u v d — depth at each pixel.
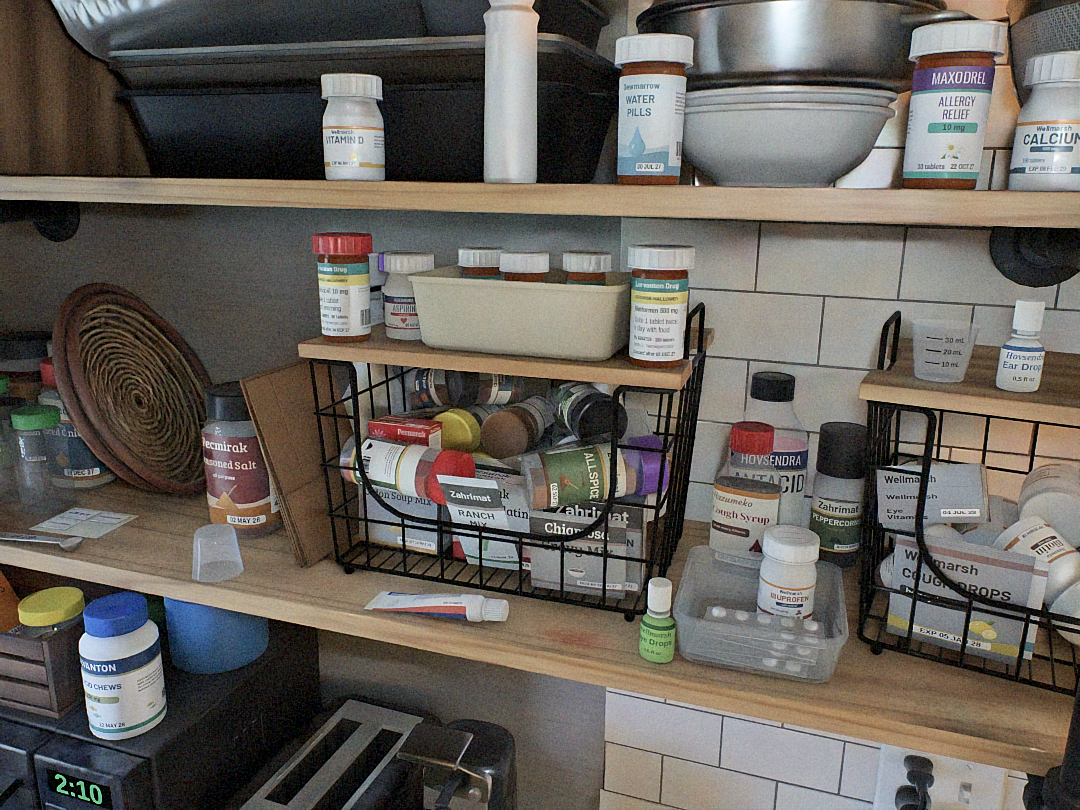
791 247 0.769
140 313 1.033
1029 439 0.743
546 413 0.789
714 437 0.835
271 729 0.938
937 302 0.742
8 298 1.098
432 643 0.641
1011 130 0.692
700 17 0.551
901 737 0.539
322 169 0.661
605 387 0.771
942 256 0.731
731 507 0.715
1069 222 0.442
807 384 0.794
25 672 0.809
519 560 0.669
